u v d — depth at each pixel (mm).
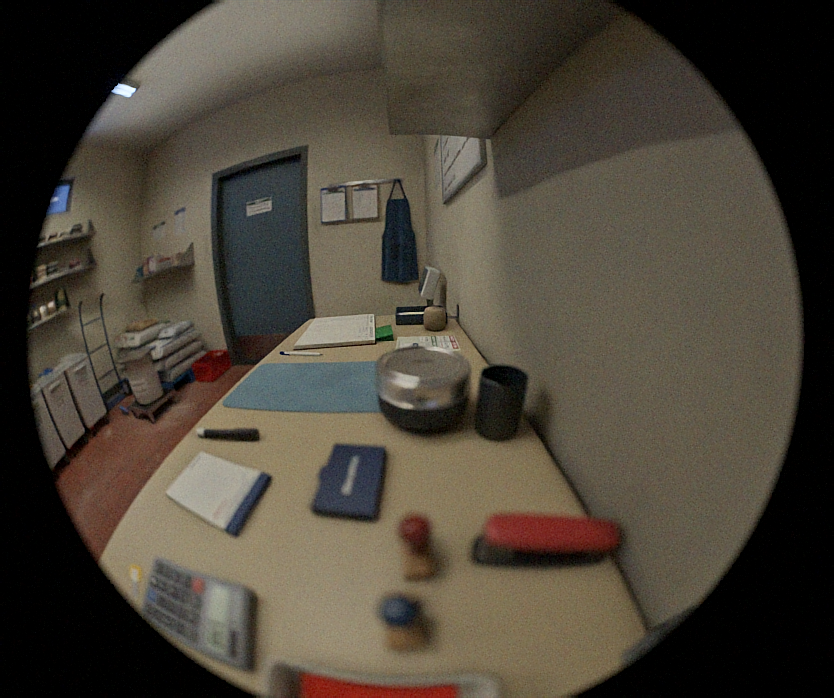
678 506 99
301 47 1005
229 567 141
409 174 1970
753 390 52
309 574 163
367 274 2239
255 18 441
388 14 113
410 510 252
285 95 1561
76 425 586
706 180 70
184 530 159
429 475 304
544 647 76
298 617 114
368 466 301
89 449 651
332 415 432
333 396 489
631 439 184
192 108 1177
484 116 373
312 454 336
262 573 149
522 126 333
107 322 1396
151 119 873
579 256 272
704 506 70
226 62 798
